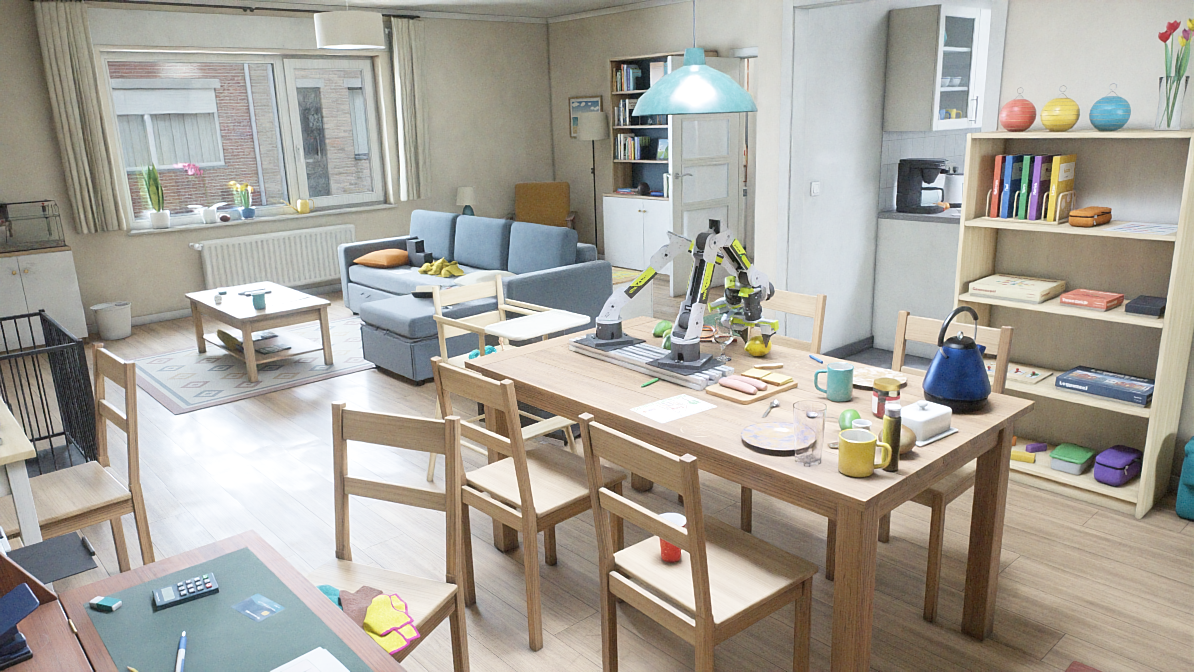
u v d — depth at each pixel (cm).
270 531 339.8
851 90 501.1
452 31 851.2
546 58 933.7
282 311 536.6
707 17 761.6
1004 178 345.4
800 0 430.3
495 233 629.6
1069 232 324.3
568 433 371.4
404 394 503.3
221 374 554.2
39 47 627.2
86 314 678.1
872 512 193.8
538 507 250.7
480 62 879.0
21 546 203.3
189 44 692.9
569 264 576.7
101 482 279.3
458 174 884.7
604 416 246.9
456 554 210.6
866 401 245.8
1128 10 326.1
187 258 721.5
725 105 239.9
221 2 702.2
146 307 706.7
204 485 385.5
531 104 931.0
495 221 632.5
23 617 136.1
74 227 662.1
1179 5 313.7
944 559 301.8
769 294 288.8
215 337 601.2
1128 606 270.3
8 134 623.8
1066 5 341.7
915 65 506.9
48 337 423.7
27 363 599.3
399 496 215.8
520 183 899.0
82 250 668.5
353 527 340.7
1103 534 315.2
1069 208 345.0
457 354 526.5
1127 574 288.4
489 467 280.5
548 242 582.1
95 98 641.1
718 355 296.7
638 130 851.8
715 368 269.1
